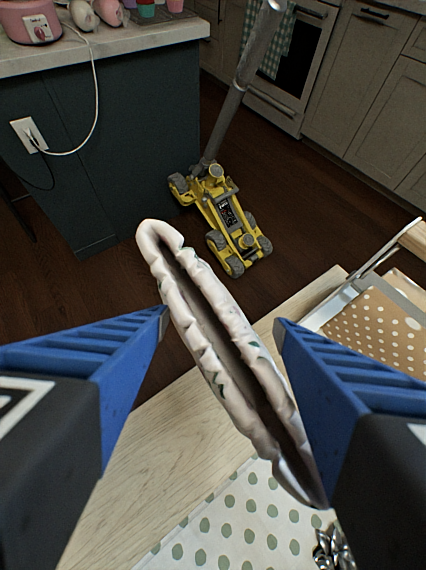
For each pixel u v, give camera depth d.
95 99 0.912
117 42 0.810
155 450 0.386
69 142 0.964
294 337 0.085
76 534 0.336
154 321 0.088
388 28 1.334
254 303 1.338
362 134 1.678
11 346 0.057
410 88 1.377
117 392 0.058
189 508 0.352
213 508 0.353
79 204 1.180
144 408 0.415
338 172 1.959
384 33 1.356
